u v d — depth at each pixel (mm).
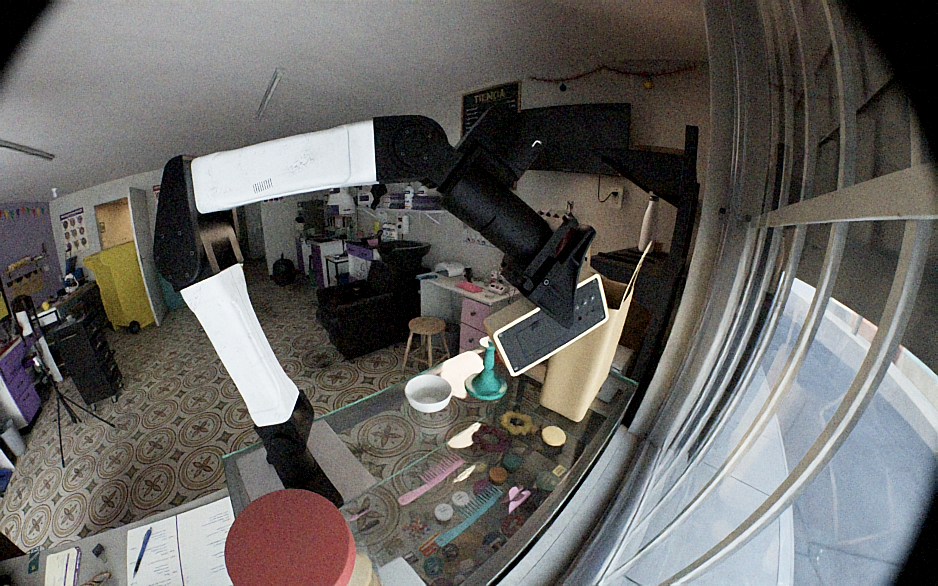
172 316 3186
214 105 1418
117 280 2228
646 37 717
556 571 394
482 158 246
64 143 630
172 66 700
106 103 623
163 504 922
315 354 2535
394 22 908
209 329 247
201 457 1296
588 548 394
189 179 170
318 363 2403
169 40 498
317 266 3965
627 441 691
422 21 912
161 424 1431
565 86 1283
